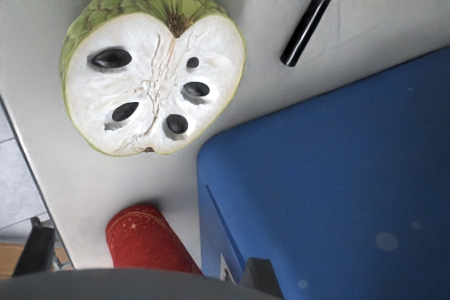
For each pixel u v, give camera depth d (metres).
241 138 0.359
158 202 0.396
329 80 0.392
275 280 0.088
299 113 0.378
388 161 0.337
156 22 0.211
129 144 0.258
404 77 0.408
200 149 0.368
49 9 0.233
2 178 1.500
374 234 0.293
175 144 0.277
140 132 0.256
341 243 0.289
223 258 0.359
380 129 0.361
